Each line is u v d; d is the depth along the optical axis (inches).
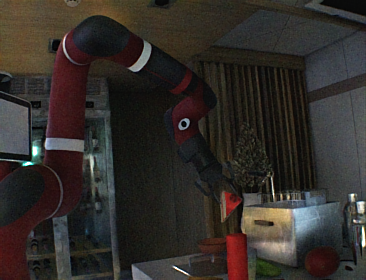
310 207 47.71
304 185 151.23
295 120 155.71
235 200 42.06
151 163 188.83
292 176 149.15
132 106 188.70
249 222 55.79
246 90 148.50
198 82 41.16
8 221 27.41
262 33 130.78
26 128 35.23
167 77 38.15
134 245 179.39
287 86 155.06
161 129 193.56
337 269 40.47
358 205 39.09
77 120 37.24
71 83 37.52
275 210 49.72
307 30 129.17
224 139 139.84
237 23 110.45
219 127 137.86
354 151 135.37
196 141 44.47
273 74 152.81
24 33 103.72
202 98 42.08
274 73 152.44
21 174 29.16
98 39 32.73
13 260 28.14
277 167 147.16
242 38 134.98
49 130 36.72
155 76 37.64
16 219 27.80
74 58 36.38
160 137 192.74
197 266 52.35
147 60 36.11
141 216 182.91
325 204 48.90
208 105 43.11
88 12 95.27
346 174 139.31
